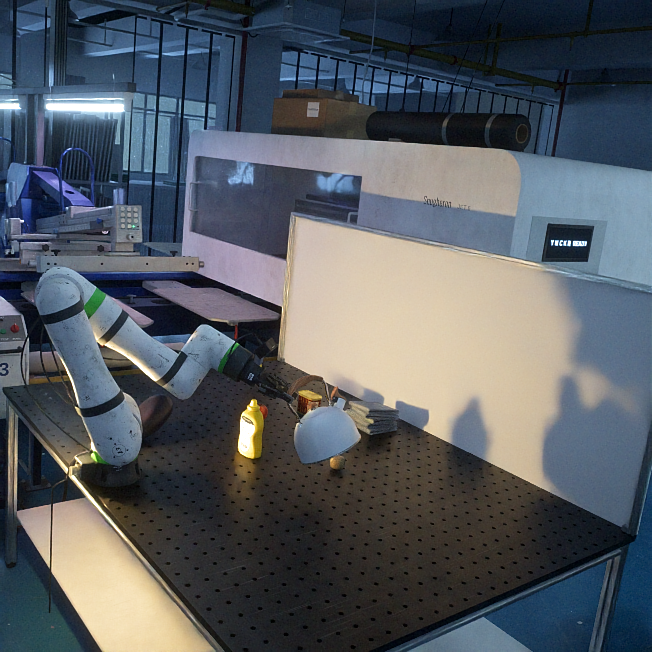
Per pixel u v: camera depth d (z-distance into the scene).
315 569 1.789
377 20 11.854
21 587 2.836
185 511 2.005
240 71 10.424
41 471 3.823
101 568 2.620
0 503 3.185
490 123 3.063
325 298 3.286
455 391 2.691
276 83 10.911
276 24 8.338
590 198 3.030
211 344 2.151
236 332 4.142
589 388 2.250
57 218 3.974
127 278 4.823
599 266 3.188
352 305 3.138
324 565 1.811
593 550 2.029
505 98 14.352
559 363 2.331
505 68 11.837
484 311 2.564
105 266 3.343
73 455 2.280
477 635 2.466
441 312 2.727
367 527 2.025
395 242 2.906
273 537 1.918
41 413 2.591
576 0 9.353
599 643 2.212
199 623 1.608
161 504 2.030
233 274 4.500
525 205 2.790
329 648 1.503
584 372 2.261
